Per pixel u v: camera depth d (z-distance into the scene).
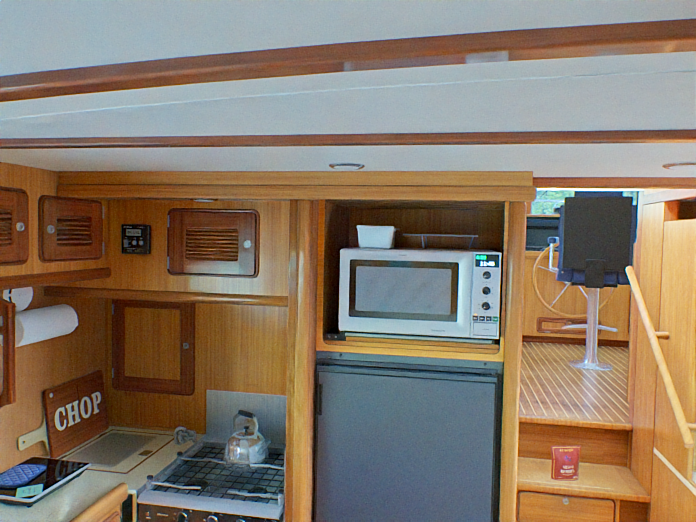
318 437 1.860
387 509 1.827
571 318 4.743
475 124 0.951
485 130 1.002
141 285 2.122
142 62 0.575
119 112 0.780
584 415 2.862
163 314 2.518
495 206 2.062
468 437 1.768
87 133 1.120
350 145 1.093
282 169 1.674
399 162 1.460
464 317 1.755
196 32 0.502
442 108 0.838
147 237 2.075
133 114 0.928
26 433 2.103
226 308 2.467
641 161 1.349
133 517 1.958
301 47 0.543
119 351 2.562
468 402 1.763
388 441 1.817
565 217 3.700
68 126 1.048
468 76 0.652
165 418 2.546
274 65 0.550
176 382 2.516
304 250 1.751
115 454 2.257
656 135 0.963
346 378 1.834
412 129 1.007
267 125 0.998
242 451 2.177
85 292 2.153
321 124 0.979
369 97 0.781
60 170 1.835
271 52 0.549
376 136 1.053
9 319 1.719
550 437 2.833
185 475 2.218
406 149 1.240
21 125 1.048
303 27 0.495
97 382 2.499
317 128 1.016
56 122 1.011
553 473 2.609
